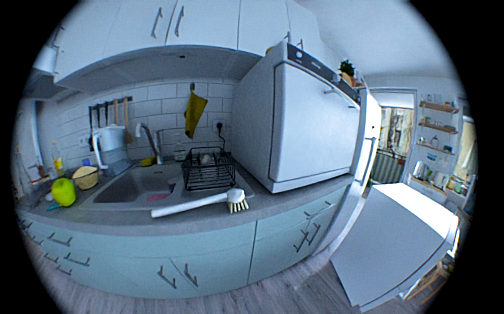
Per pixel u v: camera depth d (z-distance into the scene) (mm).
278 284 621
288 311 401
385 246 288
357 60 777
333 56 849
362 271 366
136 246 210
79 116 295
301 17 330
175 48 279
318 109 277
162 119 590
